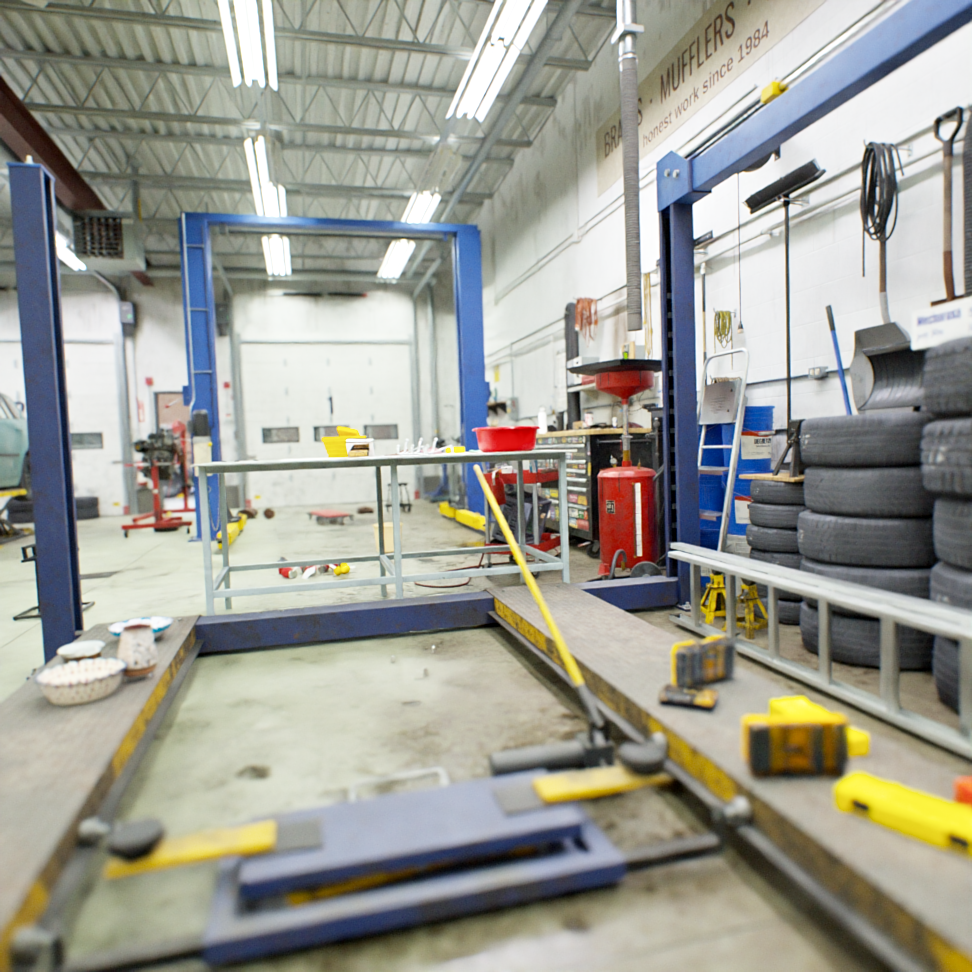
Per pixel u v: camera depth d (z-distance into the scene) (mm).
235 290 12474
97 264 8595
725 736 1886
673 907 1473
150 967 1293
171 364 12266
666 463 4129
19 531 9159
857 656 2921
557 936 1399
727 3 4750
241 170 9445
